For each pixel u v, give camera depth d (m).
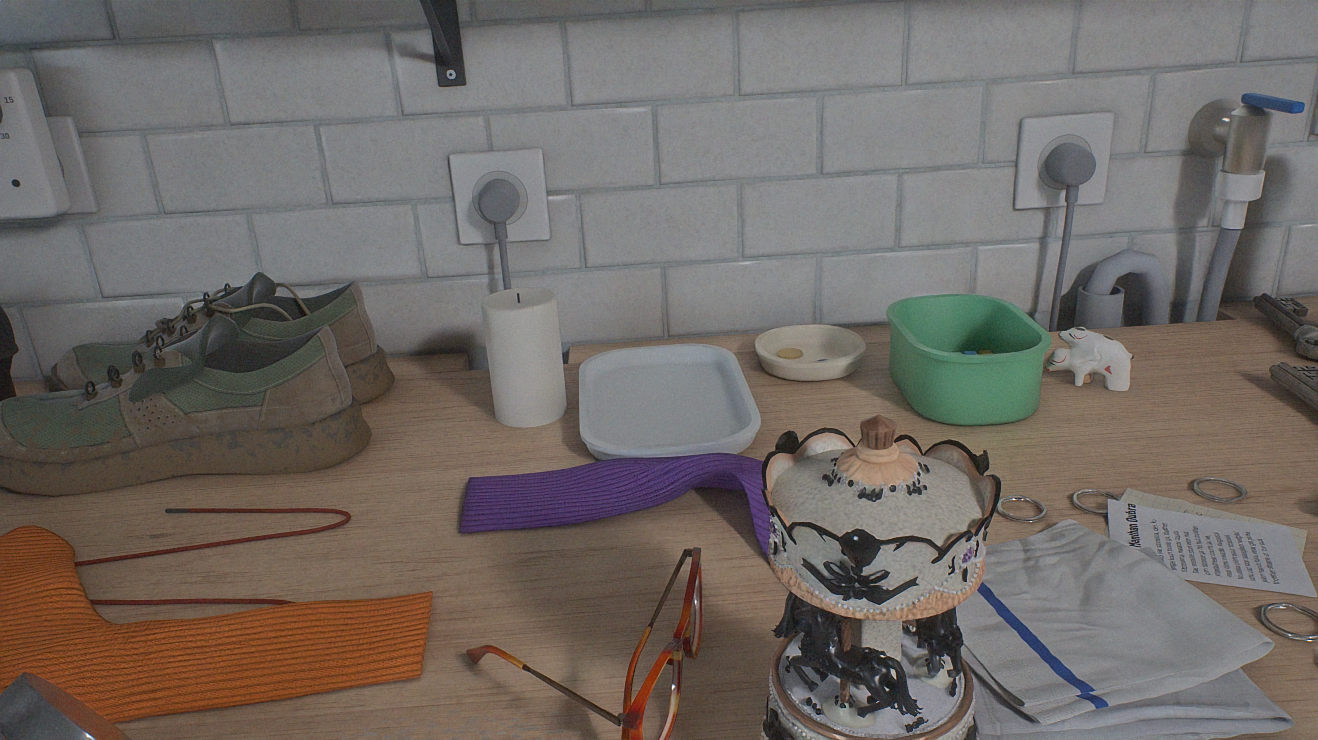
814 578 0.364
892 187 0.919
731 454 0.714
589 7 0.847
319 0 0.835
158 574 0.625
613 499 0.671
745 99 0.884
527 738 0.474
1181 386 0.802
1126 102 0.900
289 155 0.882
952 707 0.394
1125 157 0.920
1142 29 0.876
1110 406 0.775
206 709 0.504
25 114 0.812
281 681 0.517
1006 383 0.738
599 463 0.708
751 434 0.725
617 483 0.684
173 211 0.897
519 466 0.734
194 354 0.719
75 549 0.659
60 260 0.909
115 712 0.504
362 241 0.915
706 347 0.889
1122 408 0.771
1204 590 0.554
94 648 0.544
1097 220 0.940
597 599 0.574
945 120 0.898
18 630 0.570
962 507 0.366
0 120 0.808
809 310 0.961
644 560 0.609
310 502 0.700
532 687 0.507
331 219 0.906
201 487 0.730
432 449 0.768
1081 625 0.511
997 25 0.869
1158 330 0.917
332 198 0.899
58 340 0.937
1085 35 0.875
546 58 0.861
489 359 0.791
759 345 0.881
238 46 0.846
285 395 0.725
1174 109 0.904
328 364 0.739
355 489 0.714
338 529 0.664
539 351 0.775
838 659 0.381
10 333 0.870
